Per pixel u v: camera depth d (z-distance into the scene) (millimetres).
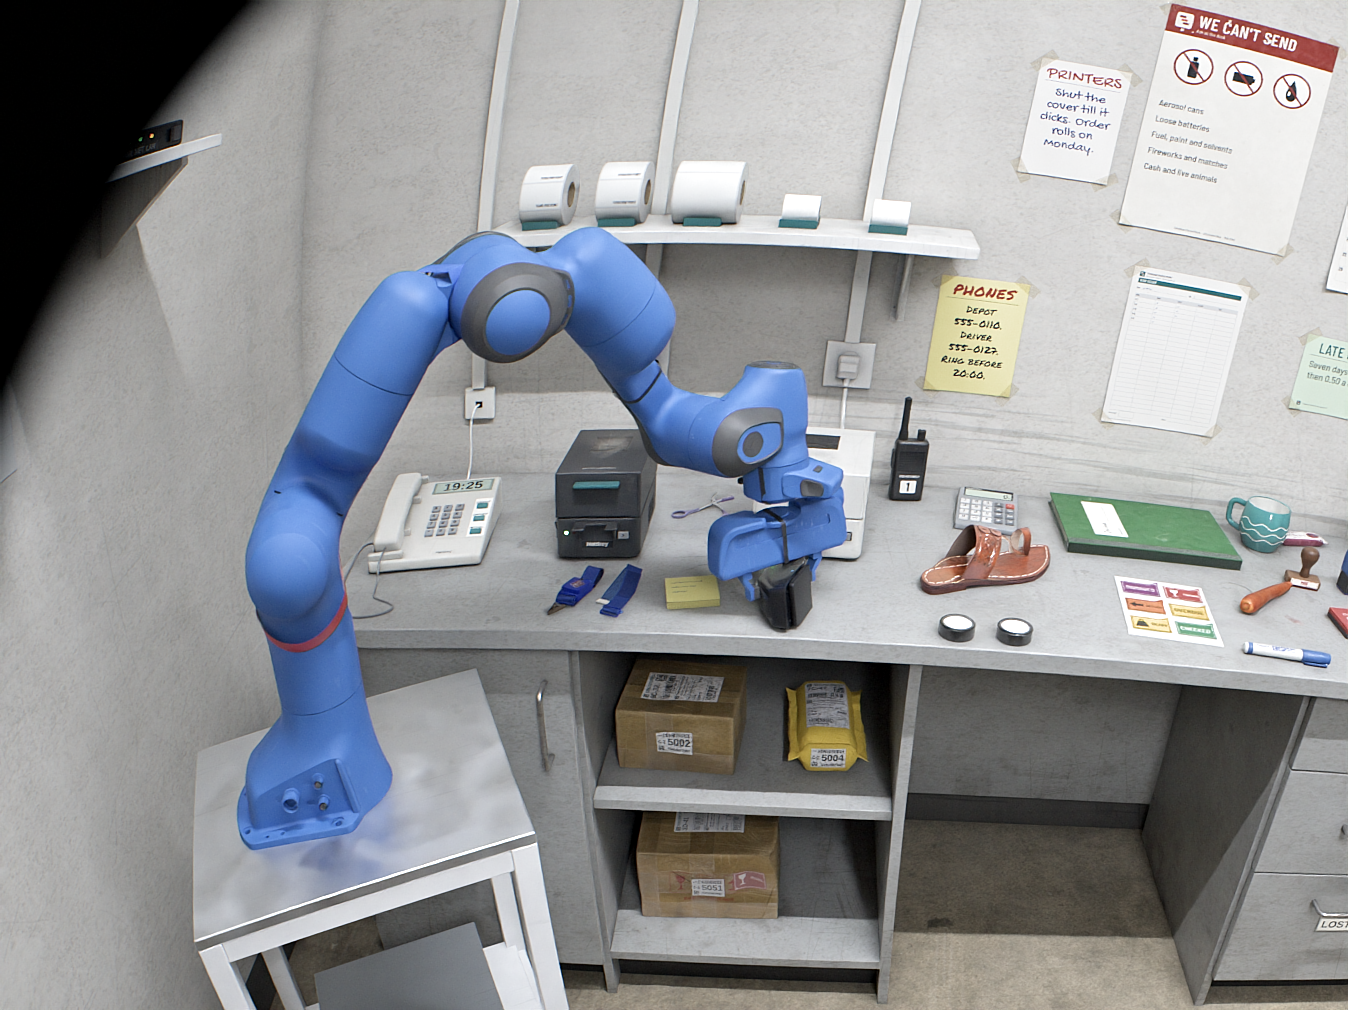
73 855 891
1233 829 1955
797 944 1866
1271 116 1544
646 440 1219
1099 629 1584
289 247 1215
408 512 1402
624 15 1206
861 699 1917
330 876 953
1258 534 1916
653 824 1801
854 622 1464
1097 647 1541
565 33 1194
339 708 961
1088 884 2323
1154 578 1762
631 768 1638
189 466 1093
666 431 1200
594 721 1544
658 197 1426
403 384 813
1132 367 1817
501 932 1562
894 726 1752
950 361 1748
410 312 770
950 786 2301
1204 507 2025
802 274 1591
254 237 1085
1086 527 1823
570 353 1571
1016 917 2199
